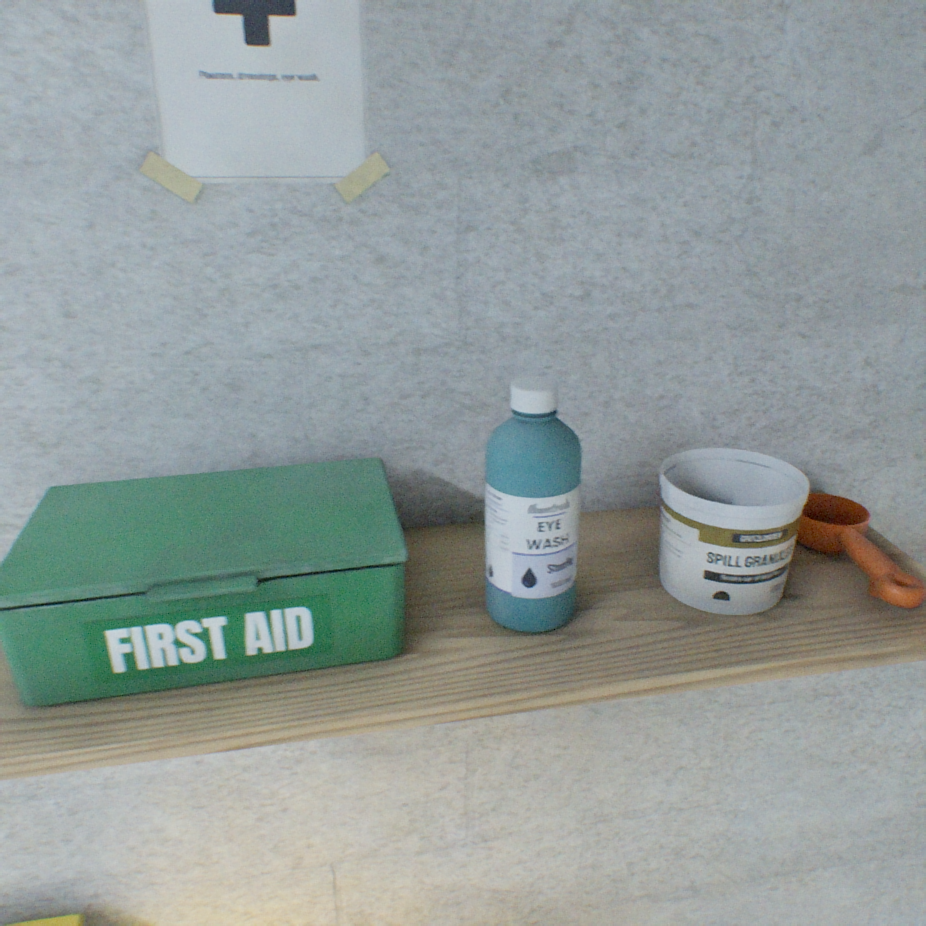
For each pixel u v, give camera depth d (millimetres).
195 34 605
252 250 672
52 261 648
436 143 666
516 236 706
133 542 575
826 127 719
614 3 650
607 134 687
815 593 684
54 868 875
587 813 987
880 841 1108
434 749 907
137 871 897
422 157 668
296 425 735
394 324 716
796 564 727
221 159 640
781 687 966
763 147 716
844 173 738
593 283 735
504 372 752
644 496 830
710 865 1064
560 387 768
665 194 716
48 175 624
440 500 790
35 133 612
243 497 641
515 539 601
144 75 610
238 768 868
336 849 937
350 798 912
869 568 673
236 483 665
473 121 664
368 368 727
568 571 622
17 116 606
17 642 530
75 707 558
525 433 583
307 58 625
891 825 1099
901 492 888
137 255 657
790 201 739
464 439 770
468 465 781
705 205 726
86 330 672
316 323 704
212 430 723
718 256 747
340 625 578
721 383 797
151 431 714
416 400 747
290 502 632
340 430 745
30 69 596
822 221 752
